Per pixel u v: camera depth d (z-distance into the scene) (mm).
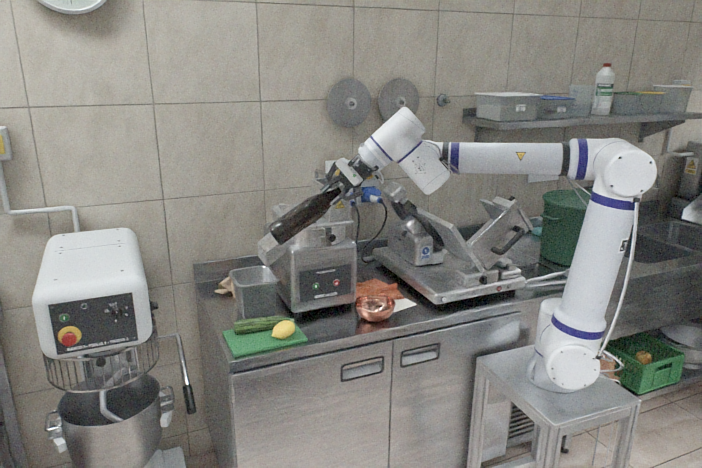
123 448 1797
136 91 2030
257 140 2267
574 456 2603
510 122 2424
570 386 1704
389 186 2291
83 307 1572
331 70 2307
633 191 1500
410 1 2359
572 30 2750
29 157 1953
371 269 2474
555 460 1787
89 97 1974
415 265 2315
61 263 1724
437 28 2450
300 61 2243
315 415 1908
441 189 2710
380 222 2623
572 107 2876
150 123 2082
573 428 1775
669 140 3234
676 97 3121
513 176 2870
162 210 2194
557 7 2673
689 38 3093
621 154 1480
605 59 2891
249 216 2349
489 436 2311
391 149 1626
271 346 1800
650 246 2944
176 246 2259
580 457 2597
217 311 2061
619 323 2501
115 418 1874
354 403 1963
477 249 2069
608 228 1558
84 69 1942
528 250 2734
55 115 1947
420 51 2447
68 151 1997
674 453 2629
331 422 1946
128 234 2015
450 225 2010
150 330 1707
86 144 2014
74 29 1895
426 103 2536
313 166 2401
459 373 2132
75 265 1709
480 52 2573
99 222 2111
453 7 2449
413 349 1999
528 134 2829
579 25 2758
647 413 2921
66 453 2327
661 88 3119
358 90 2348
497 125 2401
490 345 2156
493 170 1740
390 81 2396
